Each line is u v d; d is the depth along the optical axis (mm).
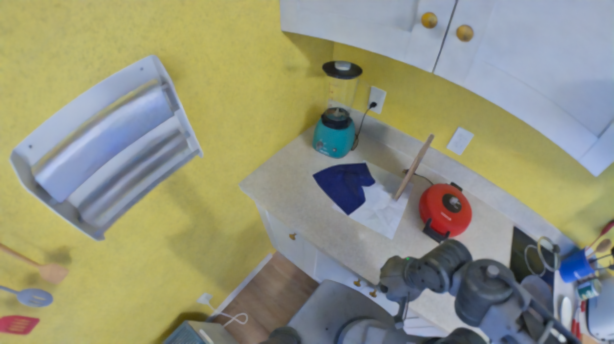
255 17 458
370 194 783
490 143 647
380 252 642
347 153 885
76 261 320
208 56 426
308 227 689
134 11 232
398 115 846
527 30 214
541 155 521
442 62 360
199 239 741
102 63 238
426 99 720
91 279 371
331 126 785
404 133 874
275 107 740
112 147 282
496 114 572
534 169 566
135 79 310
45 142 195
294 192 774
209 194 681
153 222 520
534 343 122
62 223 270
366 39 429
